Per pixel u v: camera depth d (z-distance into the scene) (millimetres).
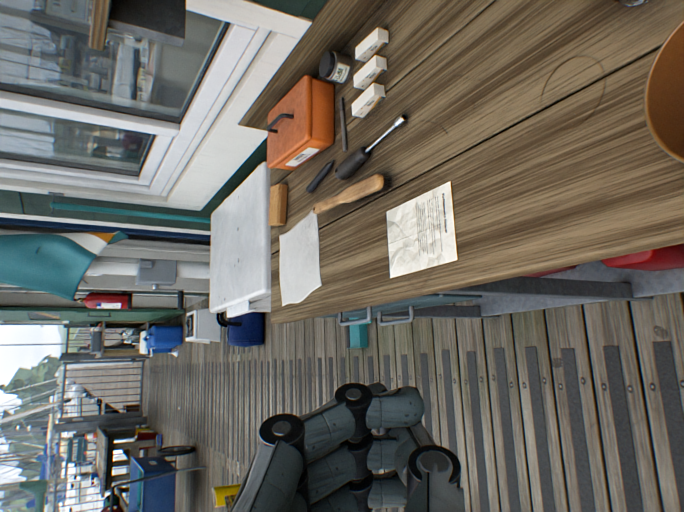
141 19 805
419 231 839
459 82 779
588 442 1451
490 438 1777
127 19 793
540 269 644
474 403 1854
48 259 1907
